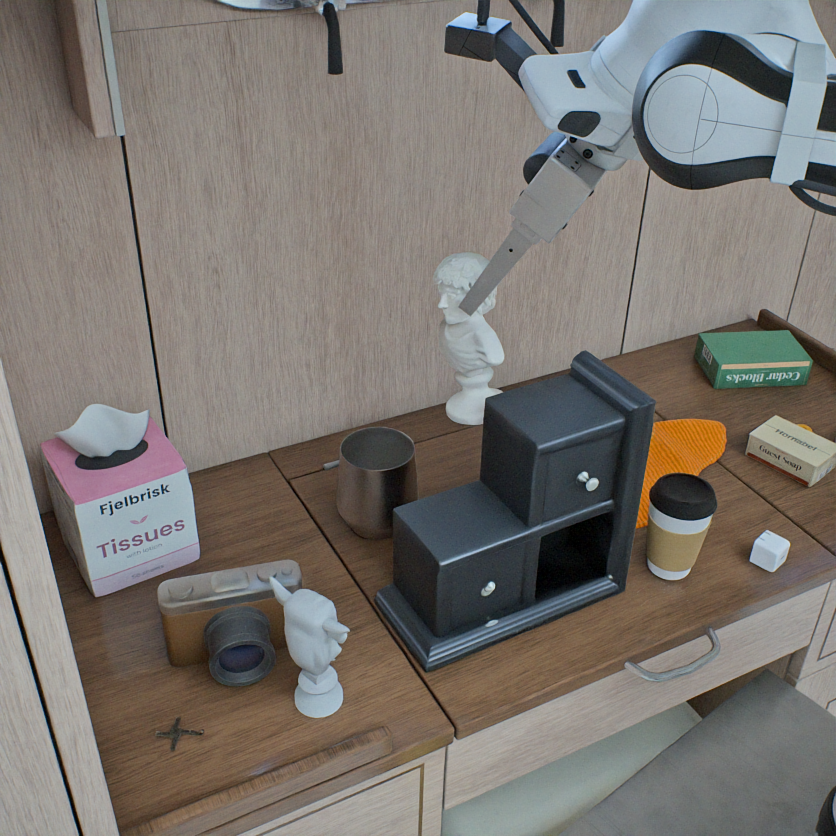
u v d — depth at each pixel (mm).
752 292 1515
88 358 1062
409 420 1295
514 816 1186
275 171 1052
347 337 1206
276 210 1076
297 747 884
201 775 858
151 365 1102
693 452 1246
